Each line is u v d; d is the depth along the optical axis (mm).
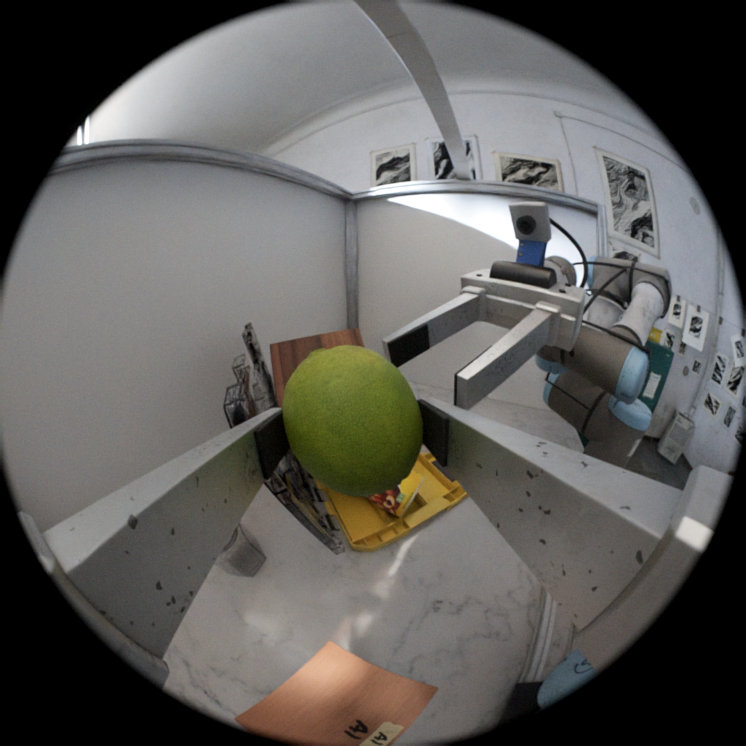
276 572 209
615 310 199
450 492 332
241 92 715
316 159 2020
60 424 86
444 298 608
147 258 198
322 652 106
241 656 72
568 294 109
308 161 2079
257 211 356
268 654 88
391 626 145
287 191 399
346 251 663
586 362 172
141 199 140
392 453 70
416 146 1473
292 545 256
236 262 360
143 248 184
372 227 618
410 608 168
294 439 75
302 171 380
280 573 209
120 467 188
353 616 160
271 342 497
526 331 101
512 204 128
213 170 226
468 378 84
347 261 676
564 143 681
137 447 226
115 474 176
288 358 282
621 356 125
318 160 2017
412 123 1327
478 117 985
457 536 266
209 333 348
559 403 296
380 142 1600
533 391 563
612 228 842
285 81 758
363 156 1770
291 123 1631
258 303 438
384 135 1533
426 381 738
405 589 196
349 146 1764
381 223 600
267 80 662
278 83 762
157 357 259
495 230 456
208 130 1152
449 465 68
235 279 370
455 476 63
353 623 150
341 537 278
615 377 131
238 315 400
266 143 1991
